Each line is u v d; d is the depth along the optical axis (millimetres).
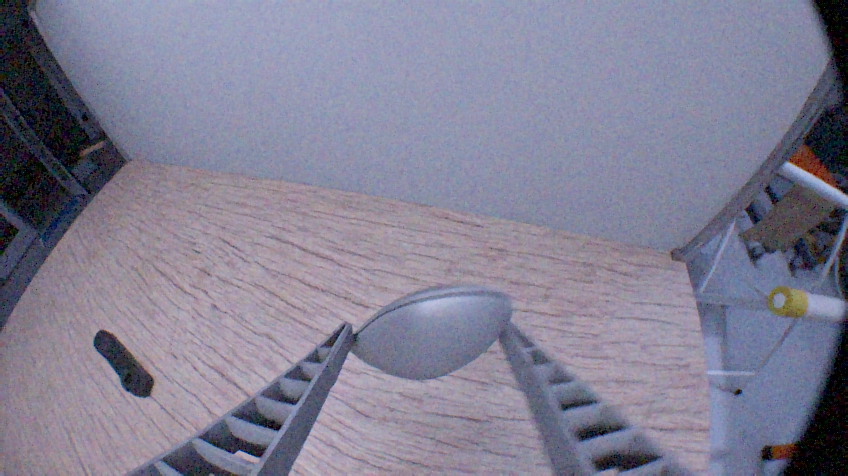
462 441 228
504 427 225
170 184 727
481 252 397
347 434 262
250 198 594
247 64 380
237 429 56
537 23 193
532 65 229
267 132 497
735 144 118
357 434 260
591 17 157
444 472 207
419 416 262
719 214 178
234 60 381
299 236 493
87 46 464
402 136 388
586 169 284
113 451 236
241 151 582
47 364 349
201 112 523
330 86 365
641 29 133
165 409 297
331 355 94
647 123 192
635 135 211
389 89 335
